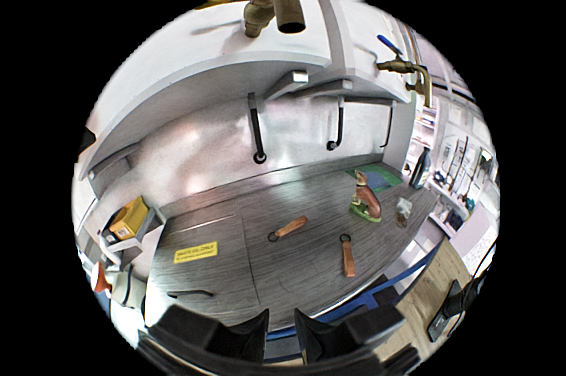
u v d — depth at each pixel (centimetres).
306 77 14.0
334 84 17.8
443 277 10.4
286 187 52.2
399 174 55.8
